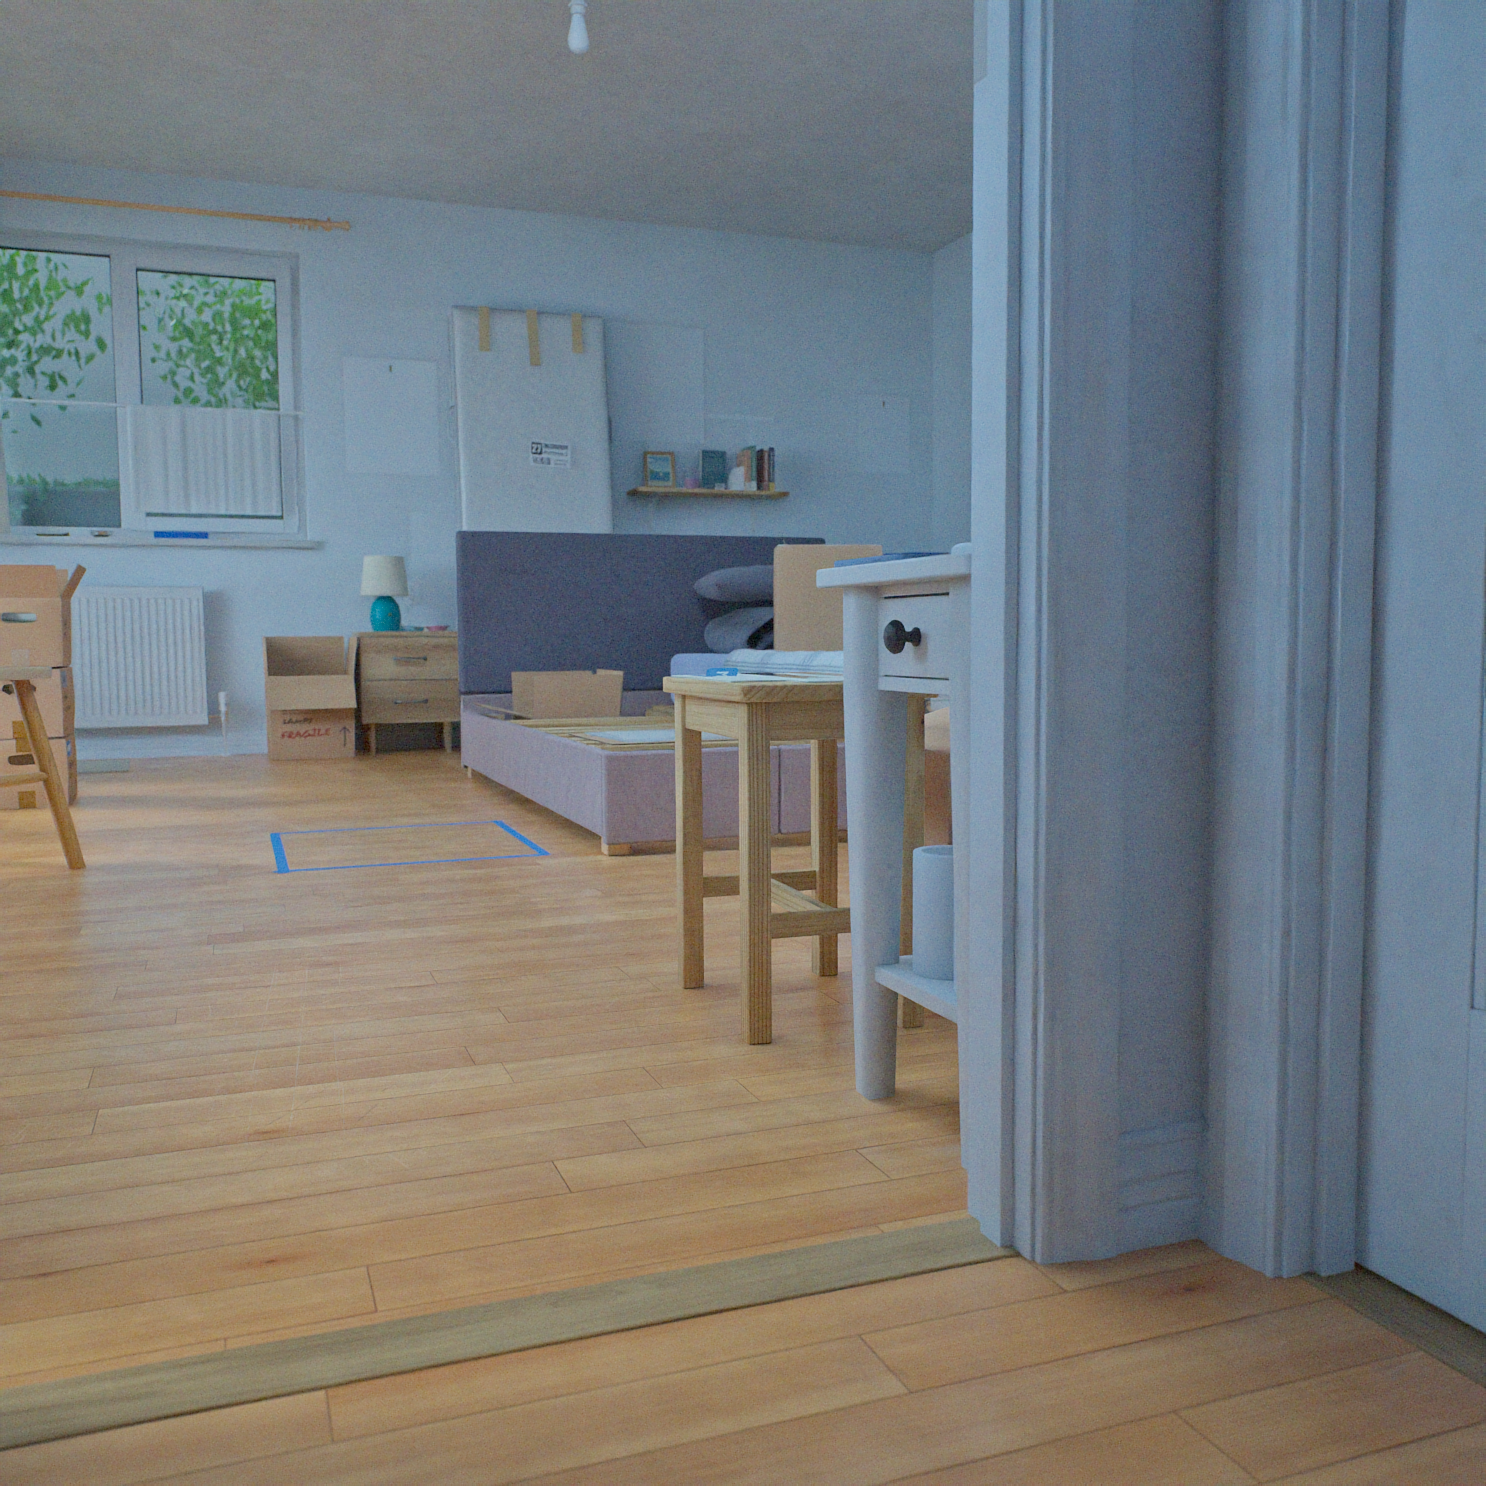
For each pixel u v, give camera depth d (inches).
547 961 84.67
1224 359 42.48
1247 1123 43.04
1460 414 38.09
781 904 74.72
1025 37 41.52
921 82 194.67
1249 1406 35.41
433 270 246.96
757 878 66.45
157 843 135.17
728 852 126.84
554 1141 54.41
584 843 133.05
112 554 231.70
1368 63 39.65
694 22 175.11
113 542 230.20
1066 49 40.74
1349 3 39.57
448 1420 35.05
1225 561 42.75
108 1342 39.08
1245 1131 43.13
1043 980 42.77
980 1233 45.49
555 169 229.69
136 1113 58.00
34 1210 48.19
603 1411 35.41
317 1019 72.13
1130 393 42.75
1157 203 42.62
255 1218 47.38
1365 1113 42.18
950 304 275.91
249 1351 38.30
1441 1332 38.84
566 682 175.63
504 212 250.67
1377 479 40.90
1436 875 39.39
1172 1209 44.82
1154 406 43.10
